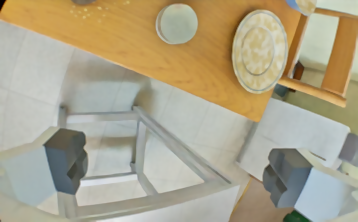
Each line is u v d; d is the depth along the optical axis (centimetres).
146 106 114.5
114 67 96.2
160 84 115.5
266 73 49.9
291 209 344.9
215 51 39.8
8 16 14.9
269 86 50.2
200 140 147.2
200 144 148.5
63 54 77.2
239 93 47.5
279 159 7.2
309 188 6.4
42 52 69.5
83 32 24.4
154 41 31.9
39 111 76.7
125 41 29.0
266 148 157.9
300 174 6.3
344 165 139.4
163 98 119.5
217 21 37.7
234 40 39.0
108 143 106.6
